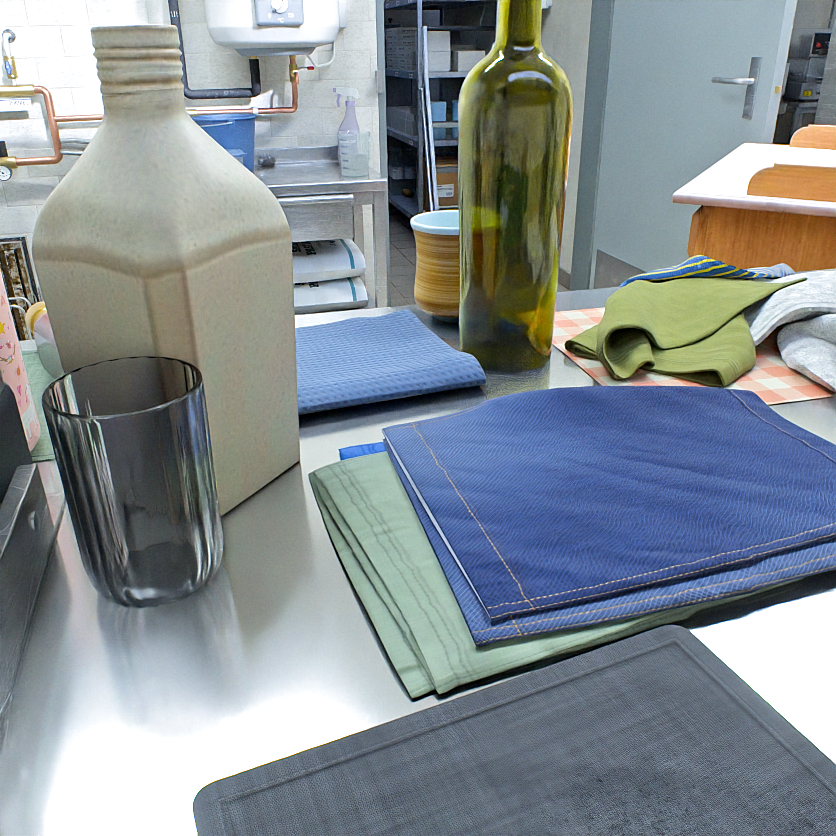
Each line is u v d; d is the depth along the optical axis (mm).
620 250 3217
